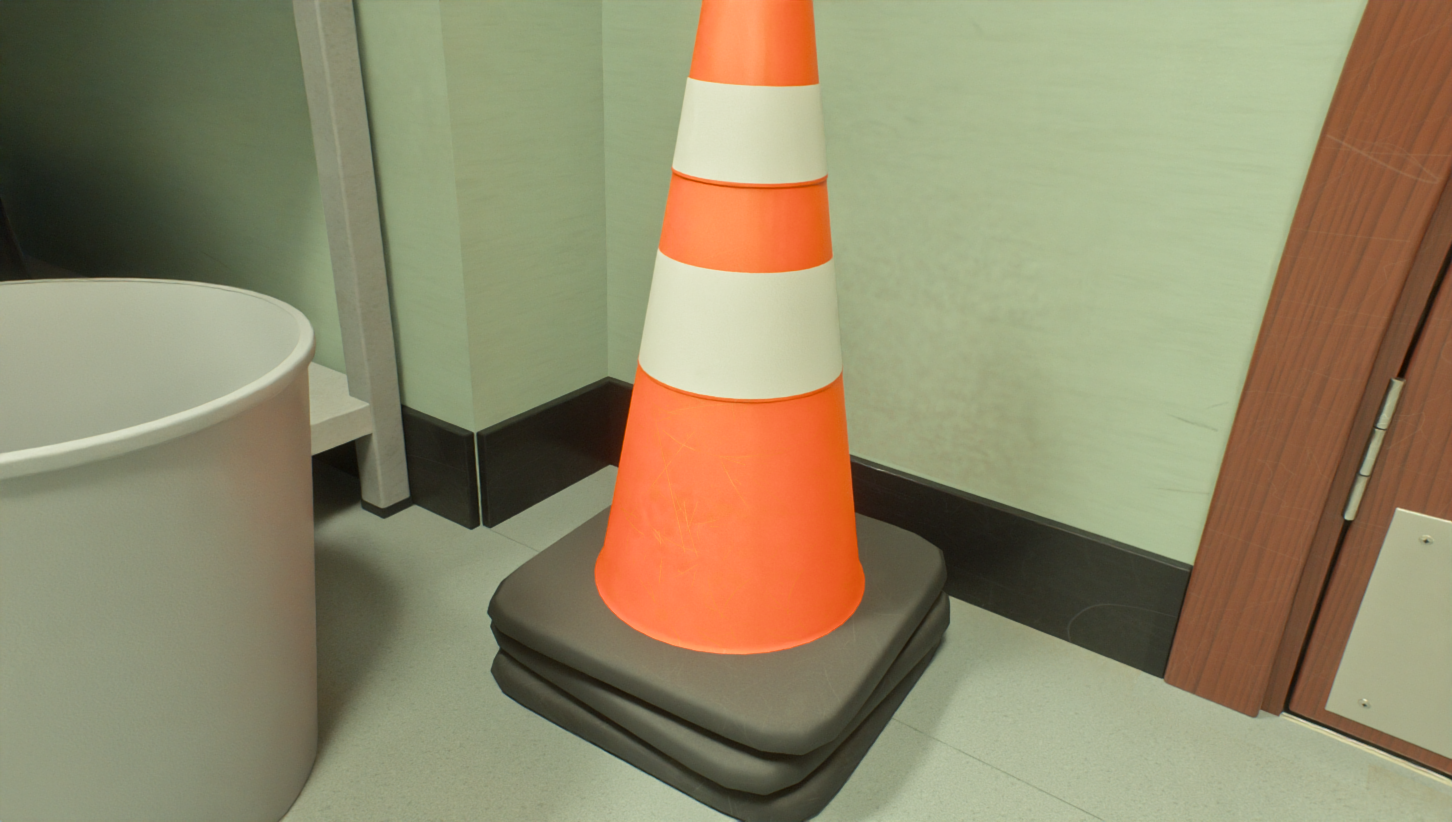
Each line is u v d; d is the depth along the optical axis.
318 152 0.804
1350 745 0.707
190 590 0.486
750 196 0.572
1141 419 0.715
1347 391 0.623
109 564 0.453
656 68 0.862
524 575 0.716
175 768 0.521
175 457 0.455
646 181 0.908
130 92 1.020
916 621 0.701
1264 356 0.642
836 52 0.761
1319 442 0.640
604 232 0.955
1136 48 0.643
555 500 0.968
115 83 1.030
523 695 0.694
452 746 0.663
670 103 0.865
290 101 0.879
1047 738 0.692
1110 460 0.738
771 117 0.562
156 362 0.642
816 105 0.581
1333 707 0.704
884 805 0.631
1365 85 0.572
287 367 0.507
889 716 0.695
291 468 0.534
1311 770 0.682
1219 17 0.613
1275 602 0.688
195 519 0.475
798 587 0.647
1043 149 0.695
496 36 0.788
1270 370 0.642
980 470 0.802
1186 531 0.722
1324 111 0.599
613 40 0.879
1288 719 0.728
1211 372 0.678
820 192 0.597
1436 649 0.658
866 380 0.838
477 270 0.834
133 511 0.450
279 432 0.514
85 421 0.644
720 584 0.634
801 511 0.634
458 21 0.755
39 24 1.067
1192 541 0.722
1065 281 0.714
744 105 0.559
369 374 0.869
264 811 0.586
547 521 0.931
